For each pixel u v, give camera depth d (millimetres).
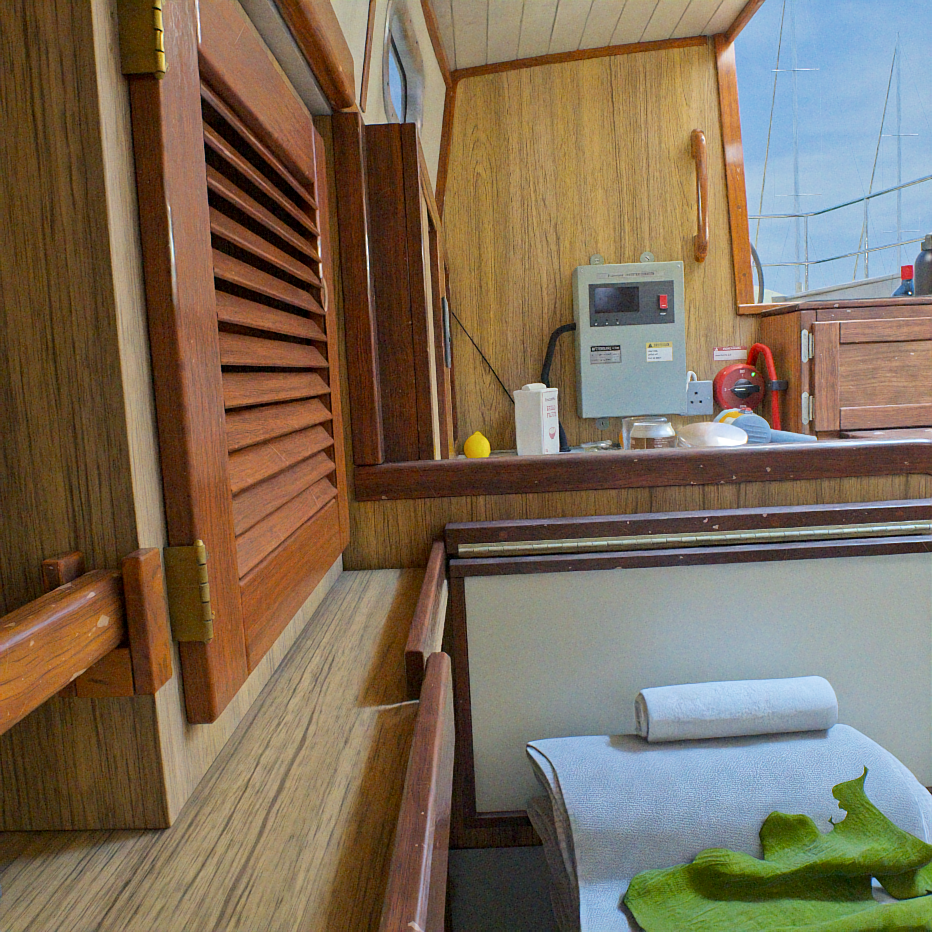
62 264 344
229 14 483
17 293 346
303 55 683
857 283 3992
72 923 308
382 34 1090
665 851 701
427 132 1652
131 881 335
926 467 857
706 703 747
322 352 761
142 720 368
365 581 827
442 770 379
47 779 372
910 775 743
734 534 835
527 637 833
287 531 574
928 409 1648
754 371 1845
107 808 373
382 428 889
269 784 415
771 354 1766
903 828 700
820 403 1648
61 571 338
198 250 412
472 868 917
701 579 825
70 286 345
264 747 458
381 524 875
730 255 1867
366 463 862
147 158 372
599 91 1827
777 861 688
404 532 876
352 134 823
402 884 274
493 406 1913
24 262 344
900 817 701
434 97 1686
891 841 673
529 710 843
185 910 315
